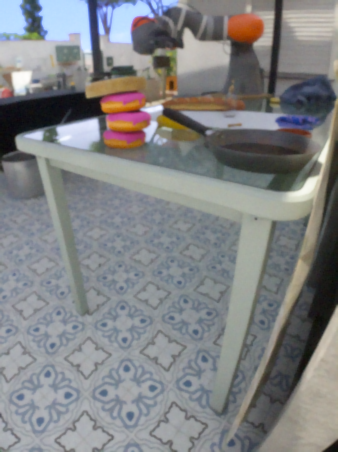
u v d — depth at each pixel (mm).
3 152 2491
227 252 1484
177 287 1267
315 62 2752
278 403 763
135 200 2128
